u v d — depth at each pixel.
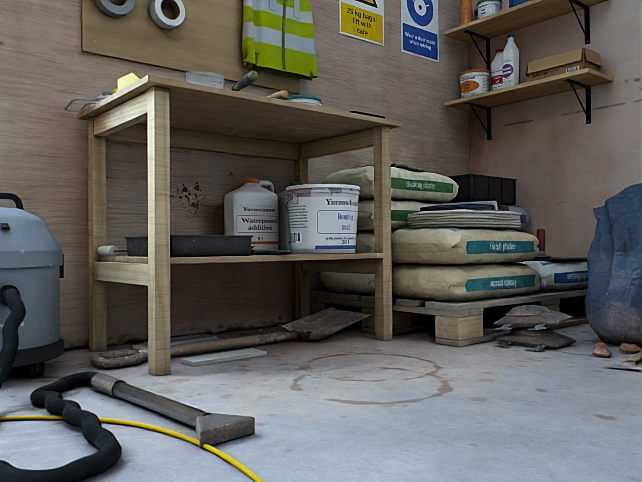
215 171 2.354
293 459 0.959
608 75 2.801
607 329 1.980
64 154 1.988
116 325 2.091
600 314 1.991
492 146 3.293
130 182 2.132
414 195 2.500
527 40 3.129
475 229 2.170
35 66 1.934
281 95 1.884
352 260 2.270
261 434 1.088
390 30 3.012
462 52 3.391
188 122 2.065
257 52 2.404
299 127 2.168
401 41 3.057
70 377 1.444
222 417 1.084
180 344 2.014
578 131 2.913
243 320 2.426
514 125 3.187
